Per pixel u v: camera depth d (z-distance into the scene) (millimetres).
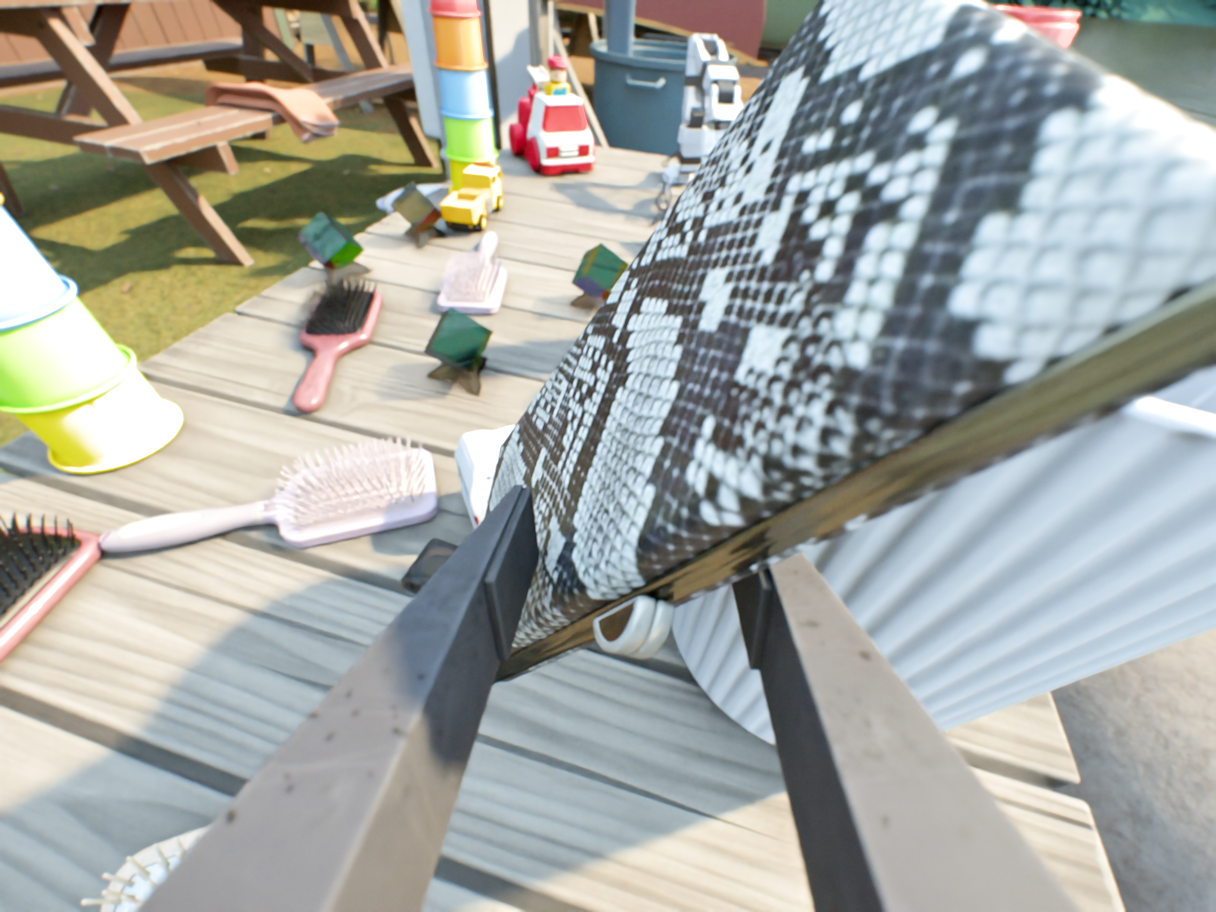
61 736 300
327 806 53
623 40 1763
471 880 377
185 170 2485
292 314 642
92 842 266
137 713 311
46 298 369
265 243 1968
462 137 884
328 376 537
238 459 462
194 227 1765
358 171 2632
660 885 268
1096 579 126
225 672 331
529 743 312
